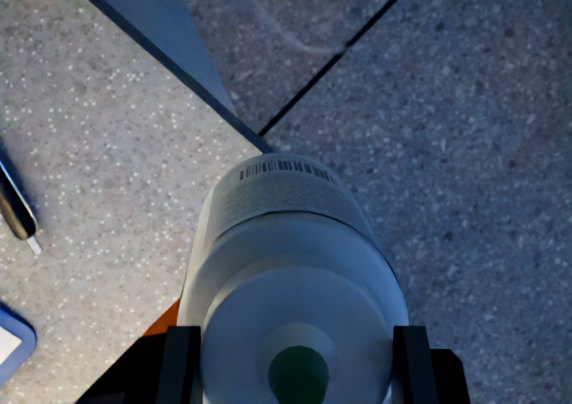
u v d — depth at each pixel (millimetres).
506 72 1652
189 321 299
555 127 1699
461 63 1634
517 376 1849
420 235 1723
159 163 623
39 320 644
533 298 1801
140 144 618
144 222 634
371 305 278
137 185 626
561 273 1793
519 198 1731
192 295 298
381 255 309
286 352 267
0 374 649
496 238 1749
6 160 607
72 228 628
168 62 622
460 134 1674
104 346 658
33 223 615
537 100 1677
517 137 1693
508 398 1862
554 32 1643
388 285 299
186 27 755
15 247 626
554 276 1793
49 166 613
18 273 632
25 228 611
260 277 277
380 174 1674
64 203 622
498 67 1647
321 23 1575
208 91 647
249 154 631
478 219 1731
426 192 1699
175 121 616
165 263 646
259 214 310
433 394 260
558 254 1780
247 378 280
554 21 1637
